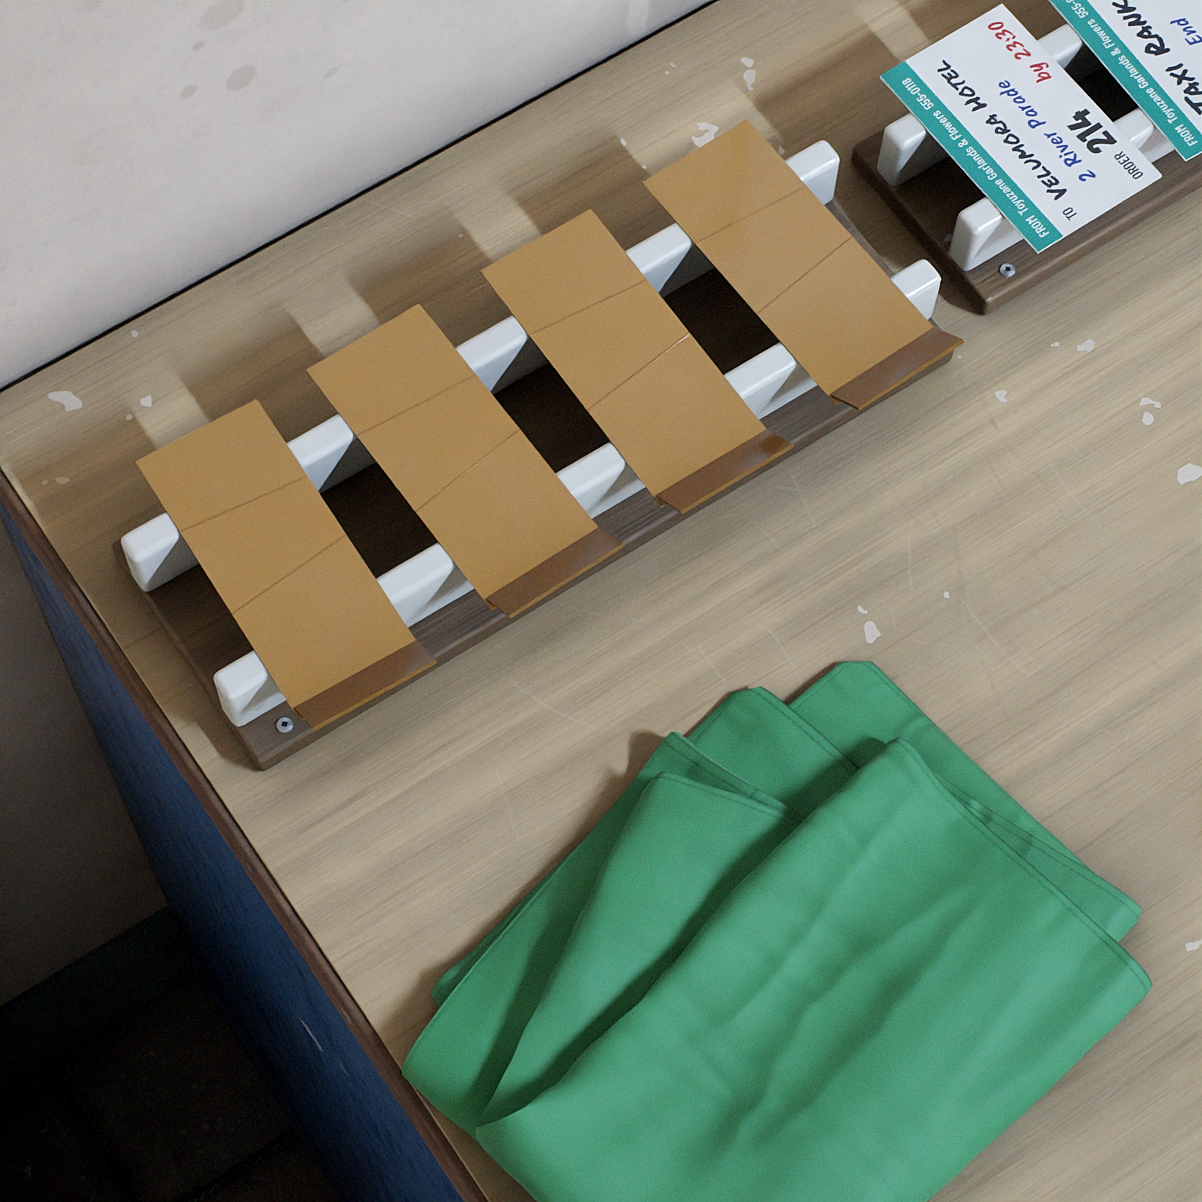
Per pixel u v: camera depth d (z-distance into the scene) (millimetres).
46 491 992
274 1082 1563
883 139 1017
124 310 1021
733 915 905
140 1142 1648
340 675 918
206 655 953
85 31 873
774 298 979
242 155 983
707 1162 872
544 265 984
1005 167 1002
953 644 971
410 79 1007
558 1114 866
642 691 962
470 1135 888
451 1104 889
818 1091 880
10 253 948
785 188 998
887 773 930
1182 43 1026
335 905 929
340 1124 1259
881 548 986
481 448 953
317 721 900
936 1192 884
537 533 940
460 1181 894
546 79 1064
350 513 976
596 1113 873
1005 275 1019
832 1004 897
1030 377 1015
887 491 995
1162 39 1026
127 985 1625
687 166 1002
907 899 913
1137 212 1032
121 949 1569
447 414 959
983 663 968
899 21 1081
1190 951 925
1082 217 994
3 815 1328
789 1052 890
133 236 984
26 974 1521
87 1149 1646
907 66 1020
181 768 969
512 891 931
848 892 914
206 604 961
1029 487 997
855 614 975
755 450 948
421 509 943
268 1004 1245
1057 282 1032
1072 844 940
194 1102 1658
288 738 941
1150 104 1014
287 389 1010
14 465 996
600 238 989
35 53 867
